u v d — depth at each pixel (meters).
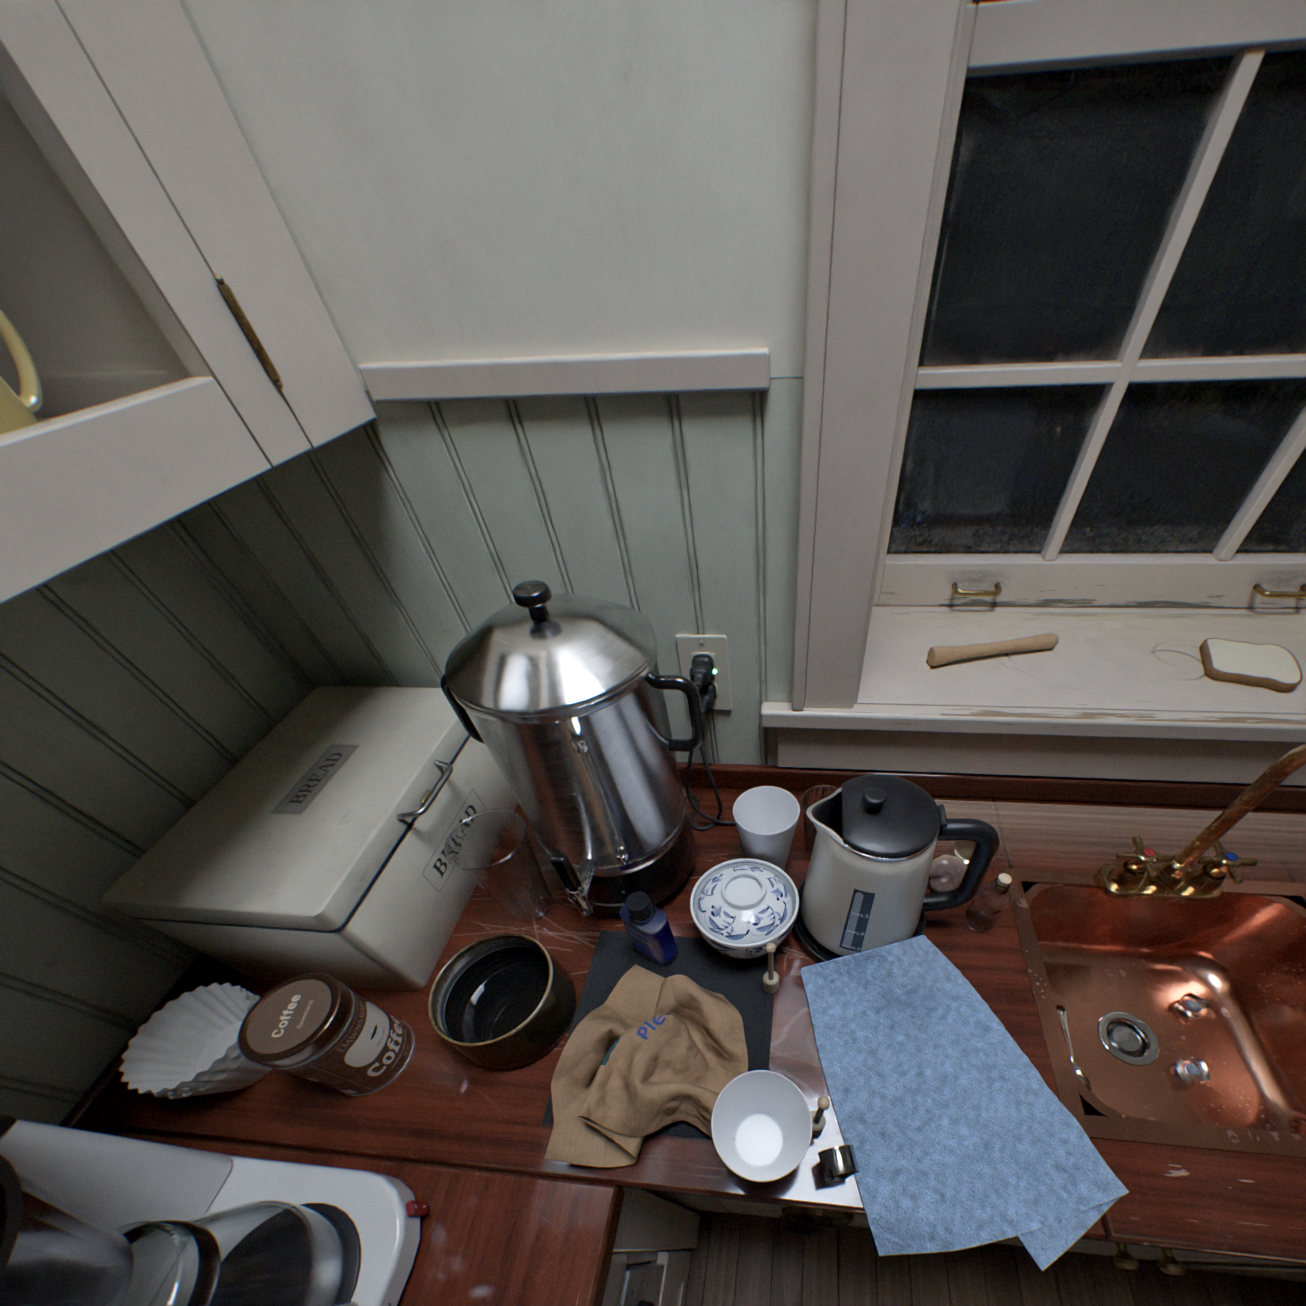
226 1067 0.548
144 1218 0.439
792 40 0.335
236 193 0.382
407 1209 0.491
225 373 0.380
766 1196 0.515
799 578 0.578
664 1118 0.529
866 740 0.763
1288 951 0.707
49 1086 0.536
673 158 0.376
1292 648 0.767
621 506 0.560
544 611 0.463
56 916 0.534
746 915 0.609
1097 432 0.685
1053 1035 0.597
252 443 0.401
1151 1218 0.492
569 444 0.520
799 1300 1.168
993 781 0.800
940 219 0.556
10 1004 0.505
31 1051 0.521
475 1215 0.515
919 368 0.663
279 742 0.685
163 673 0.611
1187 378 0.637
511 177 0.390
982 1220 0.493
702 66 0.345
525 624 0.462
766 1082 0.488
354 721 0.707
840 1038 0.603
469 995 0.646
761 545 0.579
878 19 0.318
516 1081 0.593
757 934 0.607
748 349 0.447
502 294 0.440
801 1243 1.231
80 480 0.308
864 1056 0.588
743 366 0.454
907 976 0.598
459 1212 0.517
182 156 0.349
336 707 0.729
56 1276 0.268
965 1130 0.536
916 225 0.379
